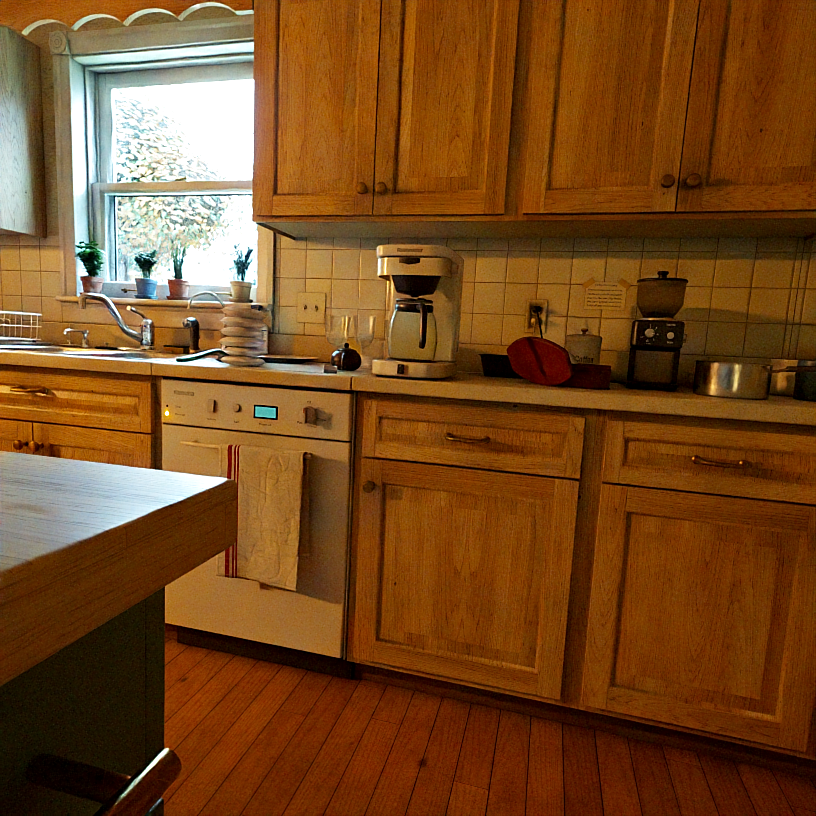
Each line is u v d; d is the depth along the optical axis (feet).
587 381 4.553
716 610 4.217
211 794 3.996
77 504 0.937
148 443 5.378
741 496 4.087
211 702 4.976
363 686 5.309
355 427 4.894
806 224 4.989
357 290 6.731
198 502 1.028
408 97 5.273
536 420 4.404
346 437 4.832
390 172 5.381
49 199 7.757
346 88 5.413
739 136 4.611
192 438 5.252
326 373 4.822
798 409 3.844
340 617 5.052
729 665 4.236
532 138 5.017
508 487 4.520
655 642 4.357
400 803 3.998
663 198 4.798
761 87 4.537
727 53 4.588
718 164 4.681
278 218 5.797
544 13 4.885
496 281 6.296
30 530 0.810
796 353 5.614
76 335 7.811
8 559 0.708
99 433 5.515
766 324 5.657
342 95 5.425
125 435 5.438
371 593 4.939
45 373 5.683
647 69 4.730
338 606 5.045
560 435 4.394
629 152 4.832
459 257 4.913
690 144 4.704
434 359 5.121
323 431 4.883
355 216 5.582
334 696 5.140
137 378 5.405
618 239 5.924
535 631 4.617
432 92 5.203
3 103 7.100
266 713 4.866
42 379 5.623
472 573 4.681
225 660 5.619
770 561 4.085
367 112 5.376
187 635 5.825
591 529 4.446
